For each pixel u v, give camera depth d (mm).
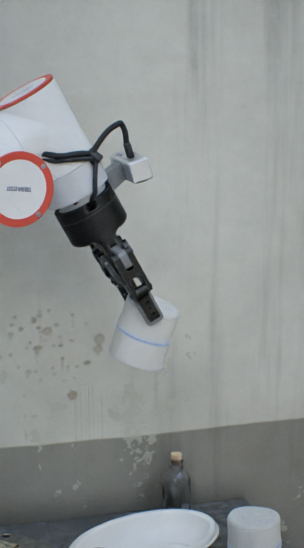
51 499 1812
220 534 1769
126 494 1842
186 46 1727
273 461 1897
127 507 1847
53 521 1813
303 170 1812
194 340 1821
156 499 1857
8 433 1774
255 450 1884
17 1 1652
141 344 1561
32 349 1757
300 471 1913
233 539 1629
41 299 1746
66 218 1511
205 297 1812
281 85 1776
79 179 1488
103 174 1513
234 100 1762
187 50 1729
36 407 1776
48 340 1761
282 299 1845
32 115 1459
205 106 1753
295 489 1917
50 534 1770
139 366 1568
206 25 1729
